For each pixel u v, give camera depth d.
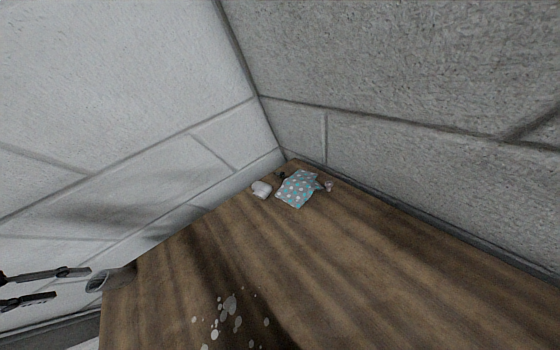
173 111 0.268
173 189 0.378
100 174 0.270
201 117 0.302
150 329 0.247
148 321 0.255
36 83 0.173
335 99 0.204
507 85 0.101
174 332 0.236
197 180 0.403
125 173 0.290
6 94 0.167
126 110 0.232
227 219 0.355
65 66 0.176
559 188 0.124
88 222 0.312
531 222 0.159
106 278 0.277
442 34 0.102
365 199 0.308
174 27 0.204
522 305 0.177
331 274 0.239
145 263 0.329
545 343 0.157
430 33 0.105
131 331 0.251
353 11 0.123
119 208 0.330
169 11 0.193
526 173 0.130
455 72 0.112
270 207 0.349
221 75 0.273
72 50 0.172
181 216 0.463
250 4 0.179
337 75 0.175
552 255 0.172
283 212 0.333
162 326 0.245
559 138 0.103
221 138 0.359
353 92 0.179
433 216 0.263
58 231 0.291
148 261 0.330
